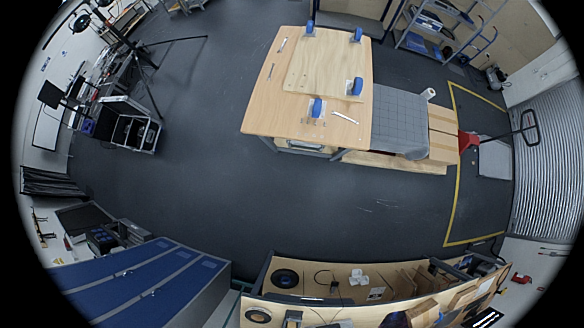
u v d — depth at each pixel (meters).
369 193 1.614
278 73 0.867
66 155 1.468
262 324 0.591
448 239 1.474
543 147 0.940
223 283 1.207
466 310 0.466
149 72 1.956
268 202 1.600
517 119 1.588
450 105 1.823
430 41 1.962
